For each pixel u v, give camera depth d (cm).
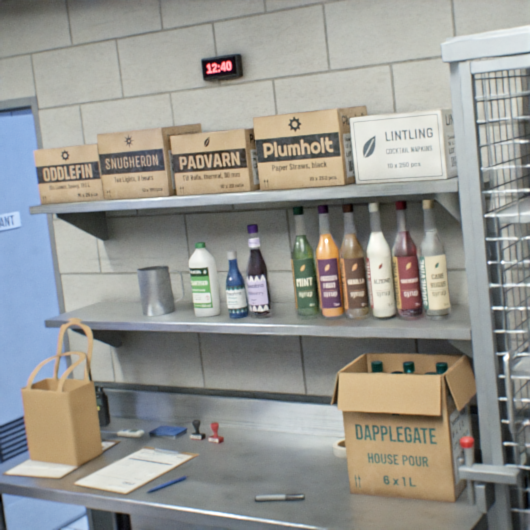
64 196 315.5
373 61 280.3
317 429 305.9
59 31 338.6
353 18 281.5
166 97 319.5
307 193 264.8
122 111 329.7
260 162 275.2
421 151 250.1
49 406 302.3
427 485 246.7
